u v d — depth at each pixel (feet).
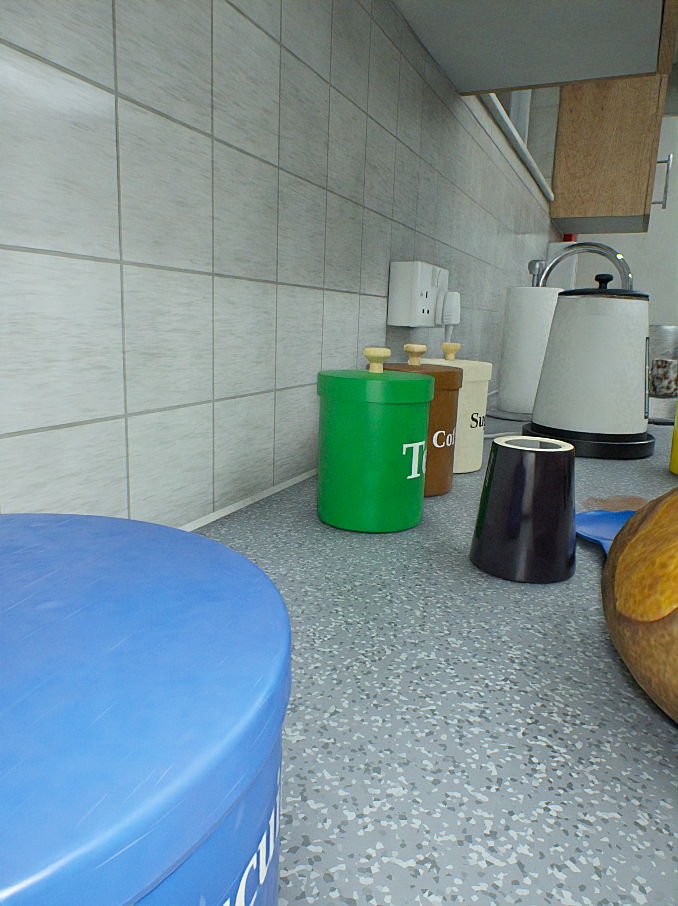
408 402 1.634
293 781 0.779
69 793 0.359
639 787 0.791
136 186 1.365
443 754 0.838
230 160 1.657
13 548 0.712
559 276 7.337
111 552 0.714
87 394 1.307
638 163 6.859
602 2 2.440
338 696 0.958
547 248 7.316
